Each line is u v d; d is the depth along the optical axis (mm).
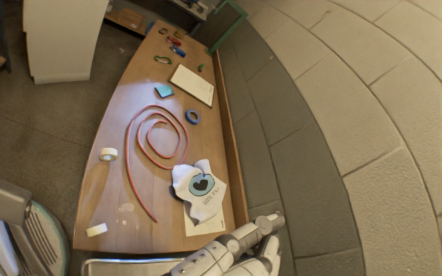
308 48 597
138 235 369
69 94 1085
